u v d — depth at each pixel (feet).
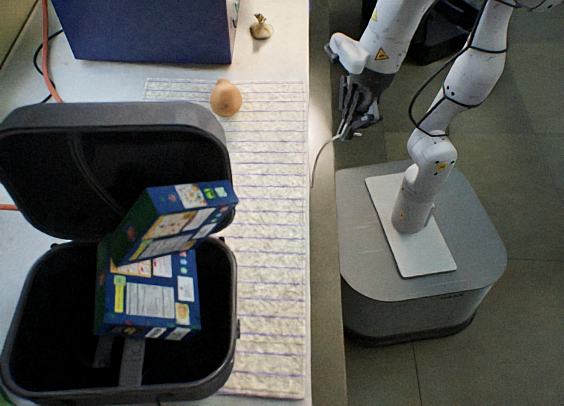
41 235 2.916
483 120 6.972
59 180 2.518
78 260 2.581
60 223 2.537
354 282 4.369
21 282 2.736
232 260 2.421
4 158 2.174
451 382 4.834
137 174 2.461
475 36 3.238
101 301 2.066
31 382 2.277
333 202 4.282
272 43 4.006
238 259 2.783
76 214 2.597
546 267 5.580
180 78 3.757
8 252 2.850
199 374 2.383
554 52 7.829
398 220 4.573
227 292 2.614
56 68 3.824
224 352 2.422
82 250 2.544
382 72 2.611
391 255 4.532
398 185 4.983
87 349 2.414
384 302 4.305
